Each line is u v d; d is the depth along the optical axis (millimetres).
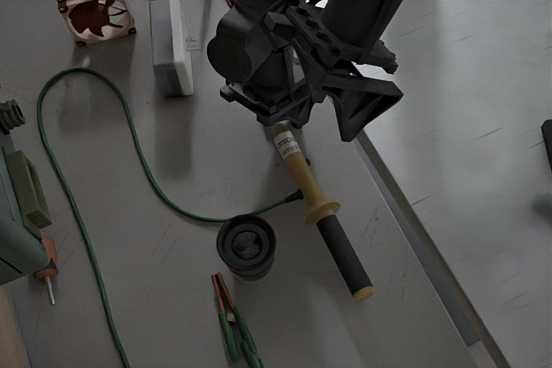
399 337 791
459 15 1028
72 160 908
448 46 1005
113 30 993
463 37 1010
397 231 847
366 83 572
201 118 928
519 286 848
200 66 964
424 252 1400
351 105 601
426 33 1016
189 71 919
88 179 895
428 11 1033
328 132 910
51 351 801
